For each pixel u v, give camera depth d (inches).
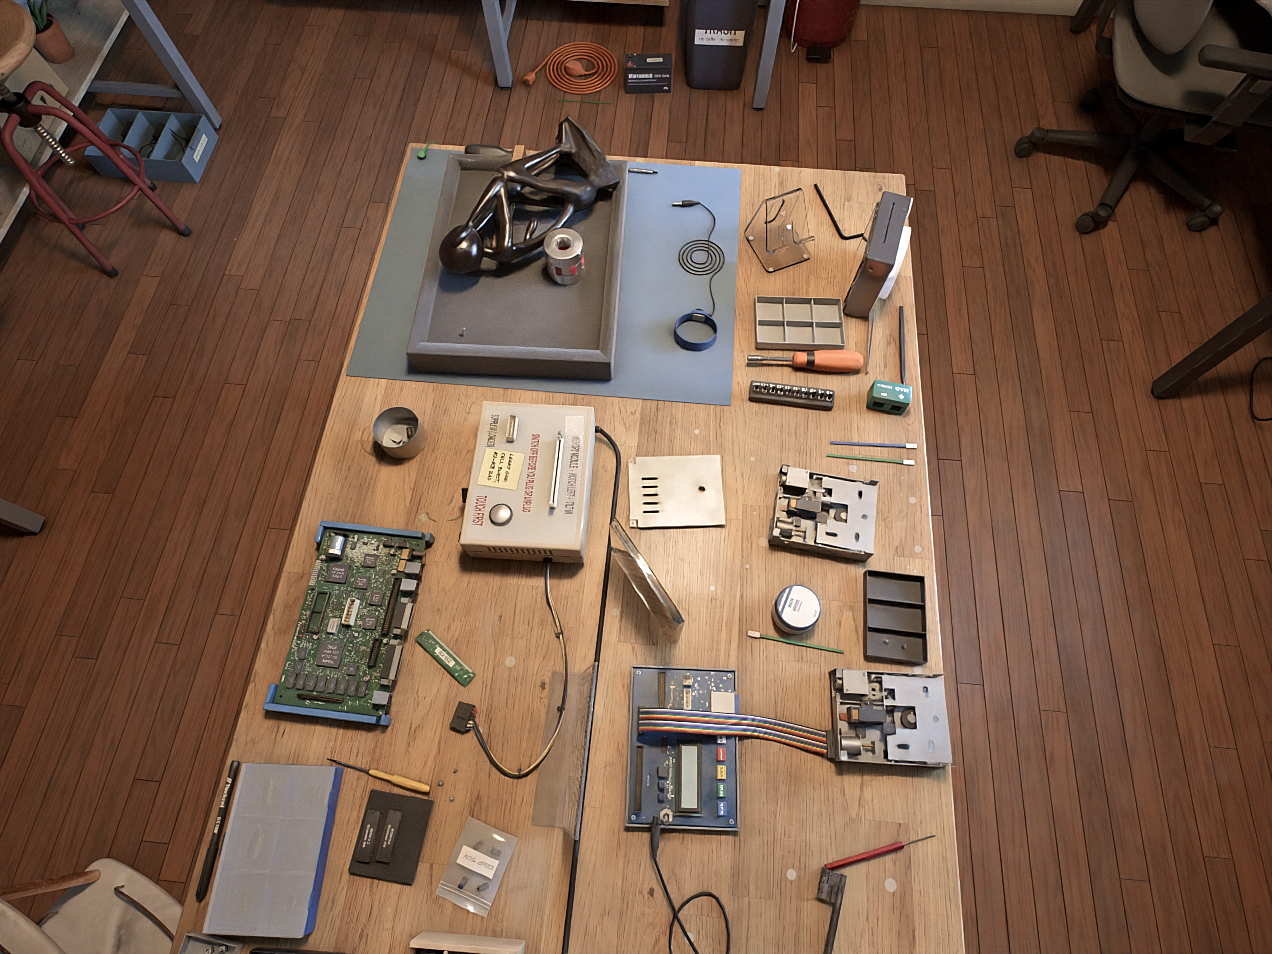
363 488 37.25
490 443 35.37
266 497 69.23
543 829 30.87
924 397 73.31
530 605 34.76
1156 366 74.66
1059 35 95.05
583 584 35.16
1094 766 59.34
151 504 69.00
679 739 31.60
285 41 95.25
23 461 70.88
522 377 39.78
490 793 31.44
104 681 62.42
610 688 33.19
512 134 88.30
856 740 31.13
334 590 34.50
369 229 82.42
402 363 40.17
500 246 38.89
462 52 94.25
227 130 88.79
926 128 88.40
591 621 34.44
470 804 31.27
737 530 36.24
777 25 79.14
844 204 44.76
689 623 34.38
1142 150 80.48
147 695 61.93
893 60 93.28
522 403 36.28
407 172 45.88
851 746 31.01
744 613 34.56
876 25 96.01
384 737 32.39
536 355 38.04
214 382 74.39
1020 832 57.42
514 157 42.82
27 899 55.87
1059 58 93.29
